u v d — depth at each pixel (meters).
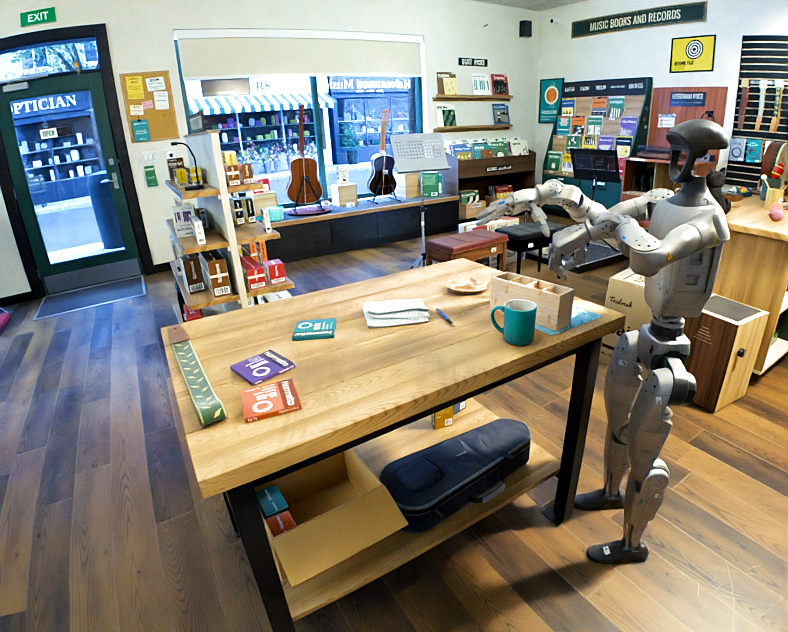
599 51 5.589
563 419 2.108
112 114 3.998
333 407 0.894
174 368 1.072
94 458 1.954
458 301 1.392
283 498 1.293
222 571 1.422
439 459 1.426
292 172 4.739
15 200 3.776
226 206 2.330
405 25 5.256
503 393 2.334
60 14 3.473
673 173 1.059
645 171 5.298
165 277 4.537
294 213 4.864
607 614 1.226
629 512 1.300
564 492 1.515
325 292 1.522
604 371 2.486
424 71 5.615
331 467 1.470
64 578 1.362
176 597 1.327
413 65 5.525
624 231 0.974
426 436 1.715
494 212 1.166
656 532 1.478
